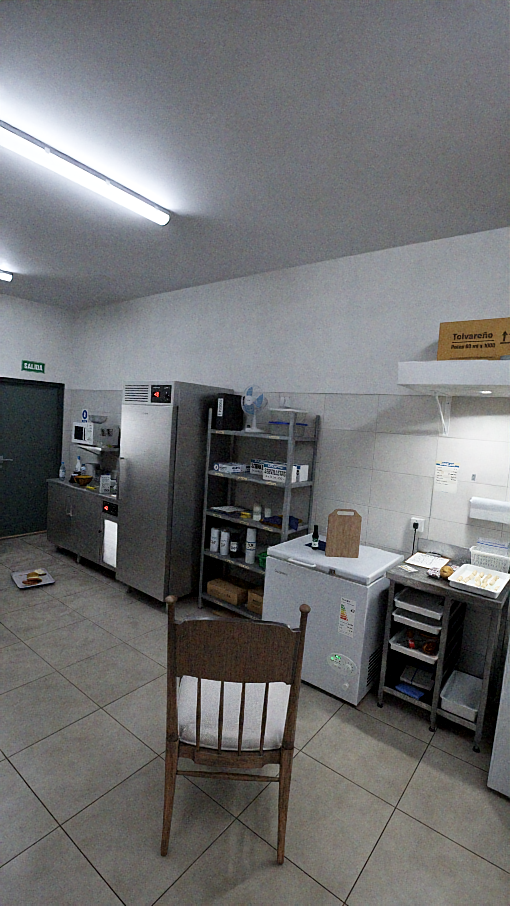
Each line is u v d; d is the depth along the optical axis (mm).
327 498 3420
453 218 2539
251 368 3851
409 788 1997
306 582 2740
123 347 5031
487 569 2529
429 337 2892
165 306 4552
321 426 3437
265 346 3748
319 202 2476
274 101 1698
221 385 4081
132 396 3741
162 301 4580
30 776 1914
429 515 2933
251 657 1472
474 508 2756
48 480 4874
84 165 2230
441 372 2209
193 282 4145
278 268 3611
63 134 1984
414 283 2942
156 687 2643
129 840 1654
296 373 3558
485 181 2133
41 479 5691
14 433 5353
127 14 1342
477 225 2599
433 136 1833
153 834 1688
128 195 2459
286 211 2612
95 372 5411
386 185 2246
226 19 1343
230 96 1685
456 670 2653
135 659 2931
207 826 1741
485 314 2675
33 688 2536
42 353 5427
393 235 2832
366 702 2633
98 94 1712
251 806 1851
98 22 1376
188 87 1650
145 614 3609
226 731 1682
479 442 2728
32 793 1826
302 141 1937
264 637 1449
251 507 3905
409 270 2961
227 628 1435
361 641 2511
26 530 5599
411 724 2453
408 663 2840
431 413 2908
